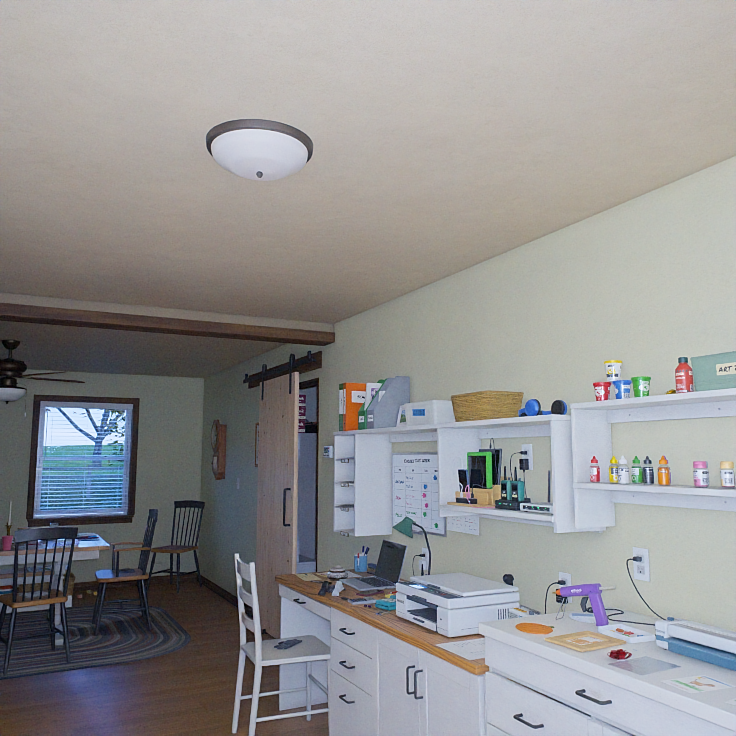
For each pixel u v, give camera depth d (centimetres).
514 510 289.7
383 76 181.7
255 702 346.5
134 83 185.4
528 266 320.6
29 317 422.8
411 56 172.7
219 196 264.6
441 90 188.6
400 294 422.7
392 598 331.5
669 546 244.2
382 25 160.5
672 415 243.1
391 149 224.3
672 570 242.6
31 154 228.9
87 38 165.9
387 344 439.4
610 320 274.2
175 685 453.3
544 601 298.8
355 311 471.7
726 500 223.3
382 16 157.2
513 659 223.4
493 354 340.4
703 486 216.8
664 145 222.2
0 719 397.5
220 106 197.2
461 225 297.4
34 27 161.9
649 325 257.1
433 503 379.7
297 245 325.3
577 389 288.1
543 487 303.2
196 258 346.7
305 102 194.9
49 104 196.7
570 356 292.8
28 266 362.0
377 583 382.1
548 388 303.8
